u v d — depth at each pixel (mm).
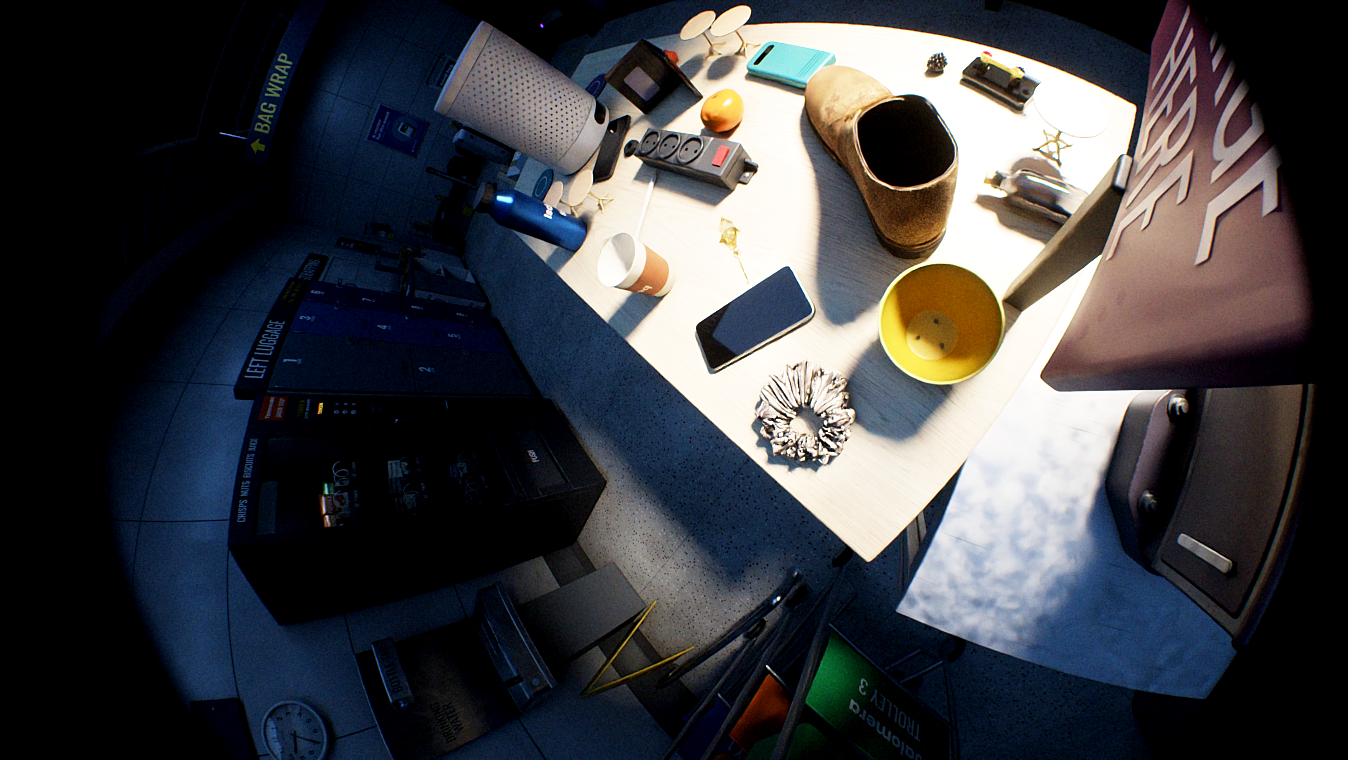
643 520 1737
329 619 771
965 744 688
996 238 235
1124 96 462
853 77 264
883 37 283
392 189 3793
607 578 1729
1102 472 195
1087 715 424
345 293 1782
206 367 900
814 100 299
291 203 2619
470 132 1787
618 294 526
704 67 454
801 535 1236
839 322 325
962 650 751
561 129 532
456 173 4180
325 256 2732
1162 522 121
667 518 1639
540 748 886
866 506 297
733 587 1392
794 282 344
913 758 388
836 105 268
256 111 872
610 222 556
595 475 1826
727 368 400
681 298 448
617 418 1891
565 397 2225
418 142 3656
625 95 477
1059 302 202
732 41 422
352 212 3483
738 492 1414
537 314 2553
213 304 1140
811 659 574
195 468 586
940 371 244
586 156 610
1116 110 136
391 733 572
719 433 1489
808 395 323
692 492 1557
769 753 410
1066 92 138
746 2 1516
